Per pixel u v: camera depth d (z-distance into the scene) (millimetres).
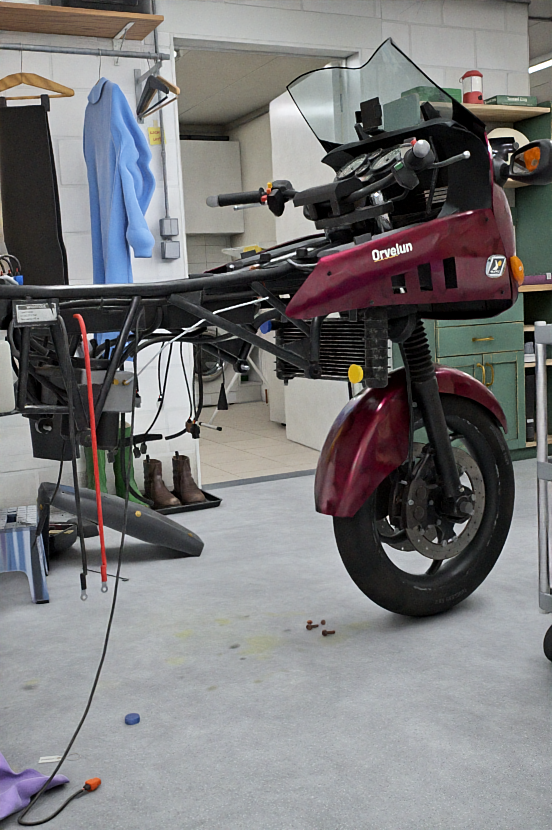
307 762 1759
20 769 1790
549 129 4655
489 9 4763
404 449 2332
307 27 4328
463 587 2527
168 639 2441
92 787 1692
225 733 1895
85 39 3891
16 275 1809
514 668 2141
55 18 3625
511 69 4858
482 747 1782
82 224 3956
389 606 2411
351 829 1532
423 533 2410
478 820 1539
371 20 4471
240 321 2045
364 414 2306
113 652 2370
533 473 4334
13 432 3910
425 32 4610
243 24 4190
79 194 3939
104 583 1824
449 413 2470
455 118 4678
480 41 4756
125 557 3257
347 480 2255
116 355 1843
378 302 2001
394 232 2066
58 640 2476
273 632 2452
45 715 2023
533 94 7515
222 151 7836
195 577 2978
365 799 1620
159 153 4075
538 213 4788
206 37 4118
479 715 1915
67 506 3078
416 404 2340
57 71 3853
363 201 2536
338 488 2268
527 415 4677
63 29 3773
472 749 1776
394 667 2182
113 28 3795
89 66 3908
